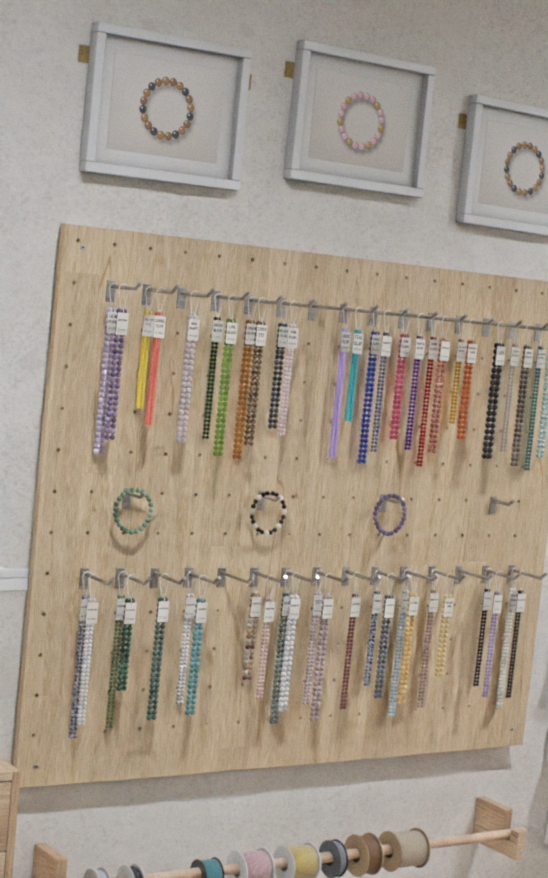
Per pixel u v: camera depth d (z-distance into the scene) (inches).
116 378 92.38
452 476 108.39
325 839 107.64
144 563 96.58
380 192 103.54
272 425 99.61
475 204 107.49
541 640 115.93
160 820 100.54
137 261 93.96
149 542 96.60
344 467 103.56
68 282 91.78
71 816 97.13
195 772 100.26
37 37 90.09
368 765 108.84
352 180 101.44
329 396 102.29
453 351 107.17
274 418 100.28
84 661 93.74
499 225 108.17
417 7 103.64
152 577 96.90
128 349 94.33
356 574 103.52
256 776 104.03
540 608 115.50
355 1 101.06
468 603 110.47
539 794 117.70
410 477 106.50
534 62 109.33
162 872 97.00
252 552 100.59
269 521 100.99
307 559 102.87
